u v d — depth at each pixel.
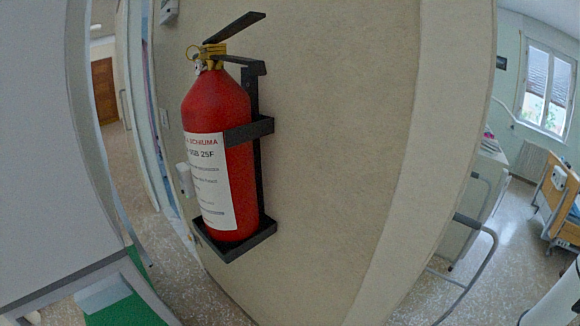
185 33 0.451
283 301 0.562
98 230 0.349
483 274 1.131
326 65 0.239
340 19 0.205
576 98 1.197
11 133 0.132
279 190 0.378
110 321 0.597
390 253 0.247
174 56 0.535
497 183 0.978
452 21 0.126
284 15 0.250
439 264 1.327
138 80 1.356
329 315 0.422
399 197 0.219
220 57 0.242
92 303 0.590
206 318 0.978
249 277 0.674
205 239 0.369
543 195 1.335
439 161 0.178
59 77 0.208
